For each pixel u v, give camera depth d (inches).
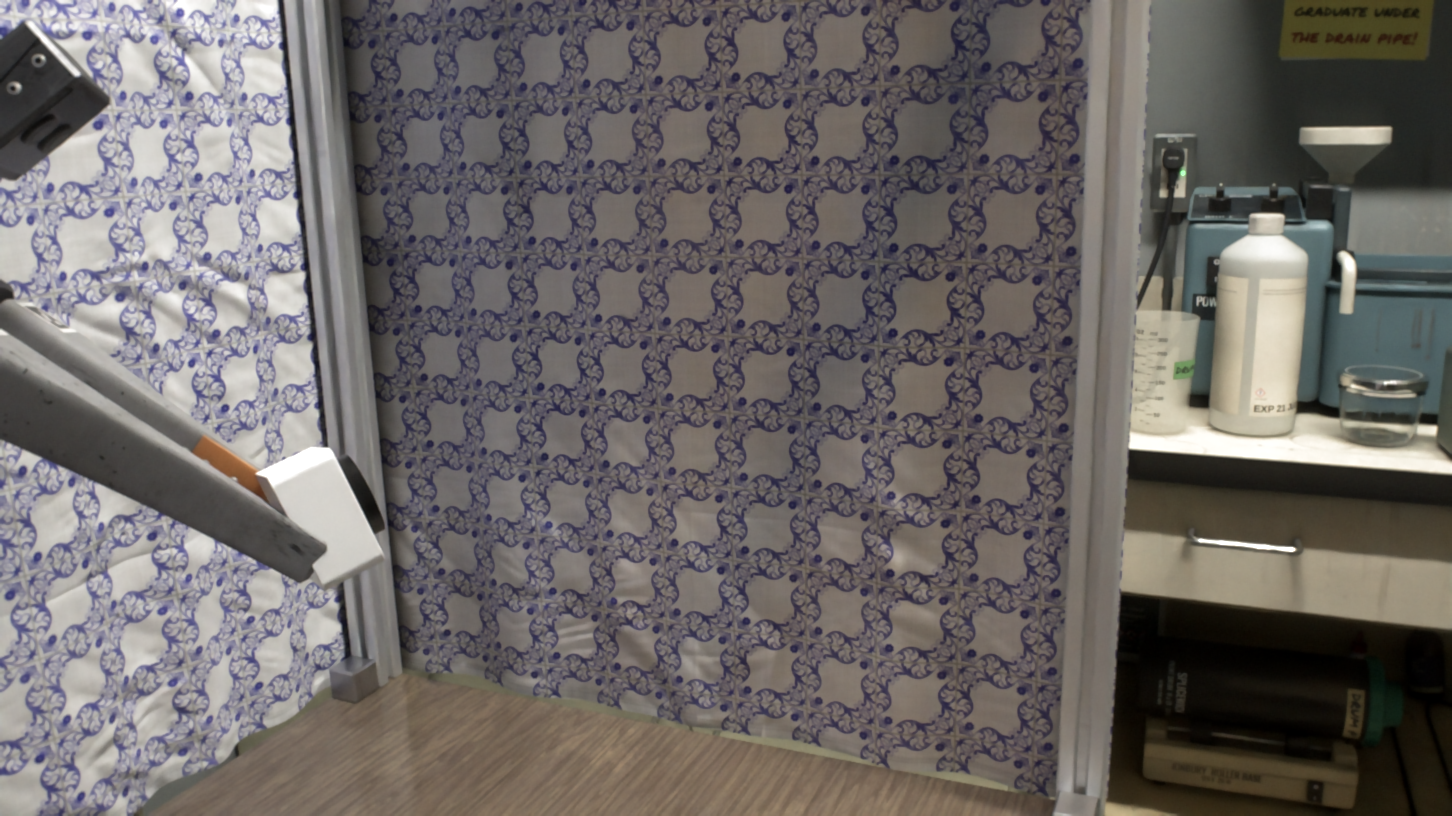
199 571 33.45
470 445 37.48
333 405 37.11
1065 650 29.32
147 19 30.76
